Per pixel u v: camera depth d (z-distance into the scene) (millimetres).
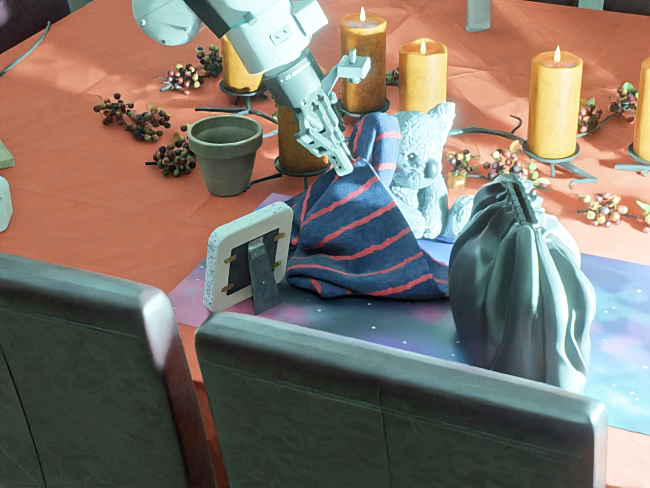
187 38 1759
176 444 1488
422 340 1690
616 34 2613
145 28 1769
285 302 1774
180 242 1922
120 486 1575
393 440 1293
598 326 1711
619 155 2145
